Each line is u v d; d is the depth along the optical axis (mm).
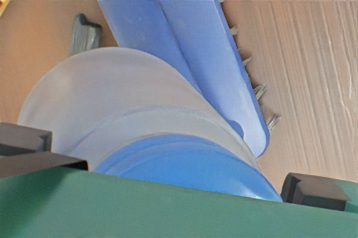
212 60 333
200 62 334
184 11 330
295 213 72
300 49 363
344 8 355
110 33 375
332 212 76
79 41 368
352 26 356
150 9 286
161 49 287
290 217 70
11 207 55
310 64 364
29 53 384
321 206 113
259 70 368
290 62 365
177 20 331
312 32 360
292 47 363
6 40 385
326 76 364
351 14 355
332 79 364
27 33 382
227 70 333
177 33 333
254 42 365
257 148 340
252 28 364
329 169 375
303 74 365
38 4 377
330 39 359
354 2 354
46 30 380
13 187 60
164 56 287
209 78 335
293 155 376
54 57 383
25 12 379
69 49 380
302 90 367
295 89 368
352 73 362
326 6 356
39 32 381
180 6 330
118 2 284
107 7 286
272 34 363
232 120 338
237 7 362
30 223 53
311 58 363
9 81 390
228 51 332
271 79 368
